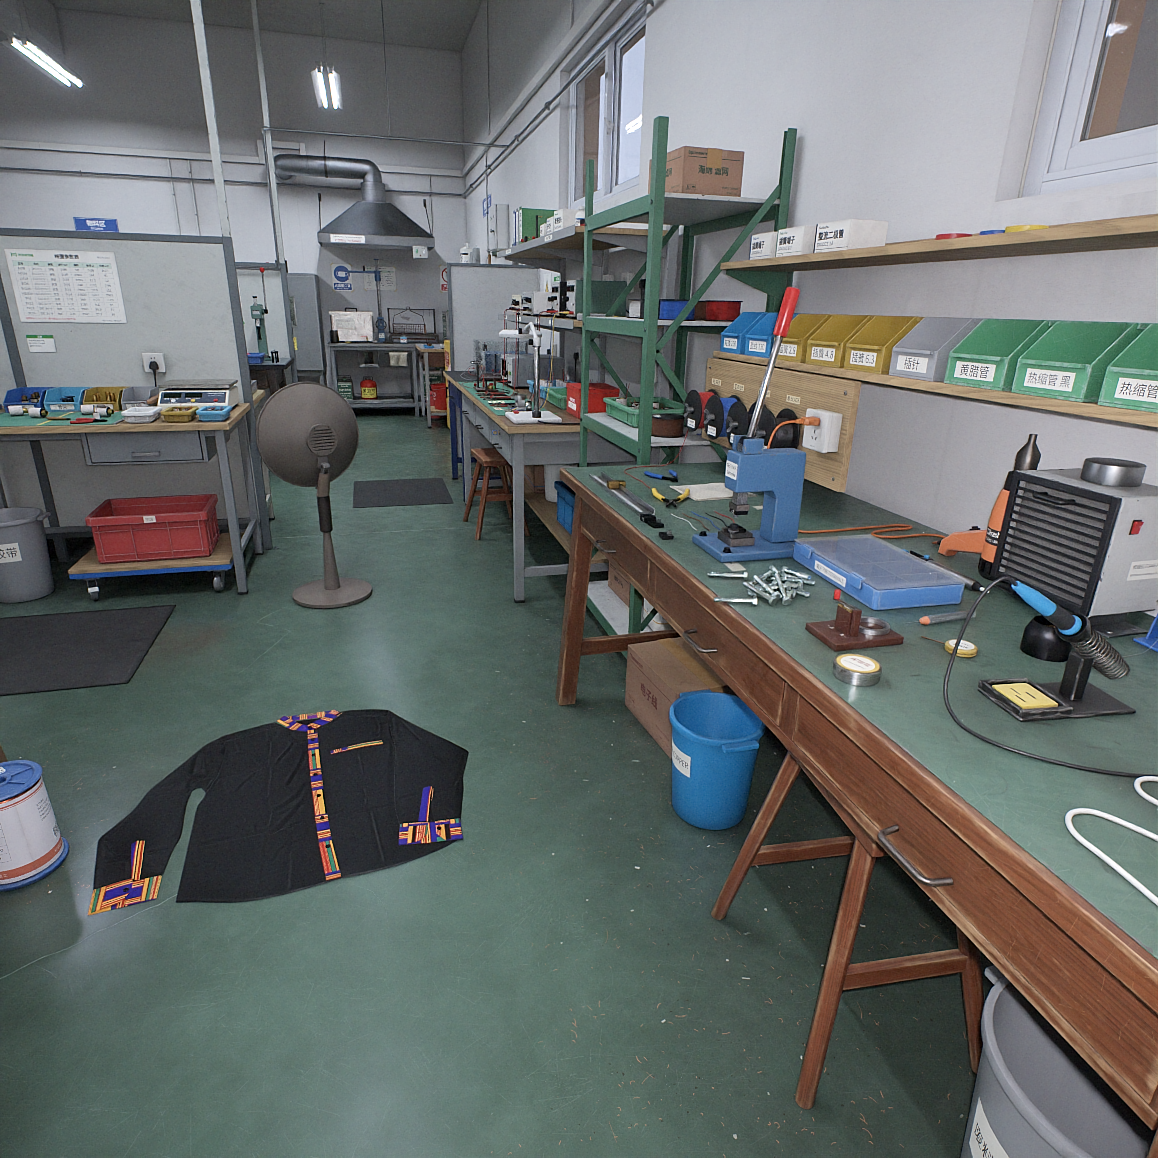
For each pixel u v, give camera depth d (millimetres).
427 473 5664
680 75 2819
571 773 2069
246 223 7987
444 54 7935
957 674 992
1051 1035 1031
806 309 2133
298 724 2269
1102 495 1071
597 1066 1273
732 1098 1226
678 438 2380
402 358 8171
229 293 3419
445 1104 1208
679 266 2957
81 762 2072
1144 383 977
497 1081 1245
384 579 3485
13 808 1587
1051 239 1091
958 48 1538
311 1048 1294
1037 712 875
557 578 3544
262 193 7932
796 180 2134
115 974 1427
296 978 1427
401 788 1976
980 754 813
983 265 1517
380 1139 1155
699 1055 1296
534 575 3215
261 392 4081
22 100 7156
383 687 2509
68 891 1623
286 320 5818
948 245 1281
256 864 1705
